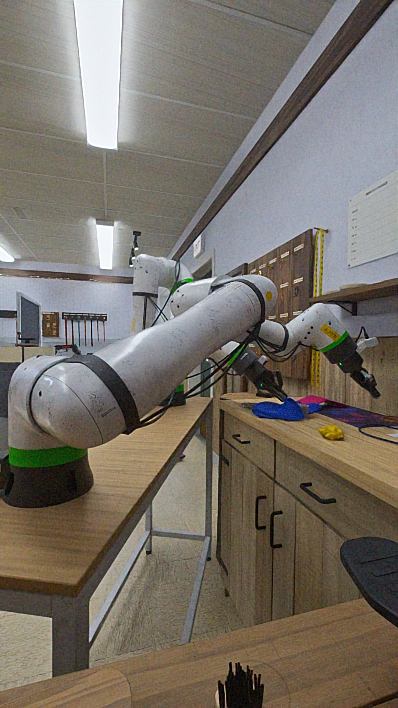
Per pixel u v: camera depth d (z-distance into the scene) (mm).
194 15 1557
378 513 616
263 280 676
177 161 2793
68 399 414
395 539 579
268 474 1039
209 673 321
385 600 258
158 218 4048
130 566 1475
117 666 327
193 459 3258
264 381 1168
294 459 894
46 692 261
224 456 1428
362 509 655
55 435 429
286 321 1825
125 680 271
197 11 1538
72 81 1956
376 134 1260
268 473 1039
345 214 1425
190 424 1124
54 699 256
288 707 291
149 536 1745
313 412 1202
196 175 3020
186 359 526
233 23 1594
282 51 1742
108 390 433
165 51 1749
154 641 1250
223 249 2937
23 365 575
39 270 6205
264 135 2119
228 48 1728
